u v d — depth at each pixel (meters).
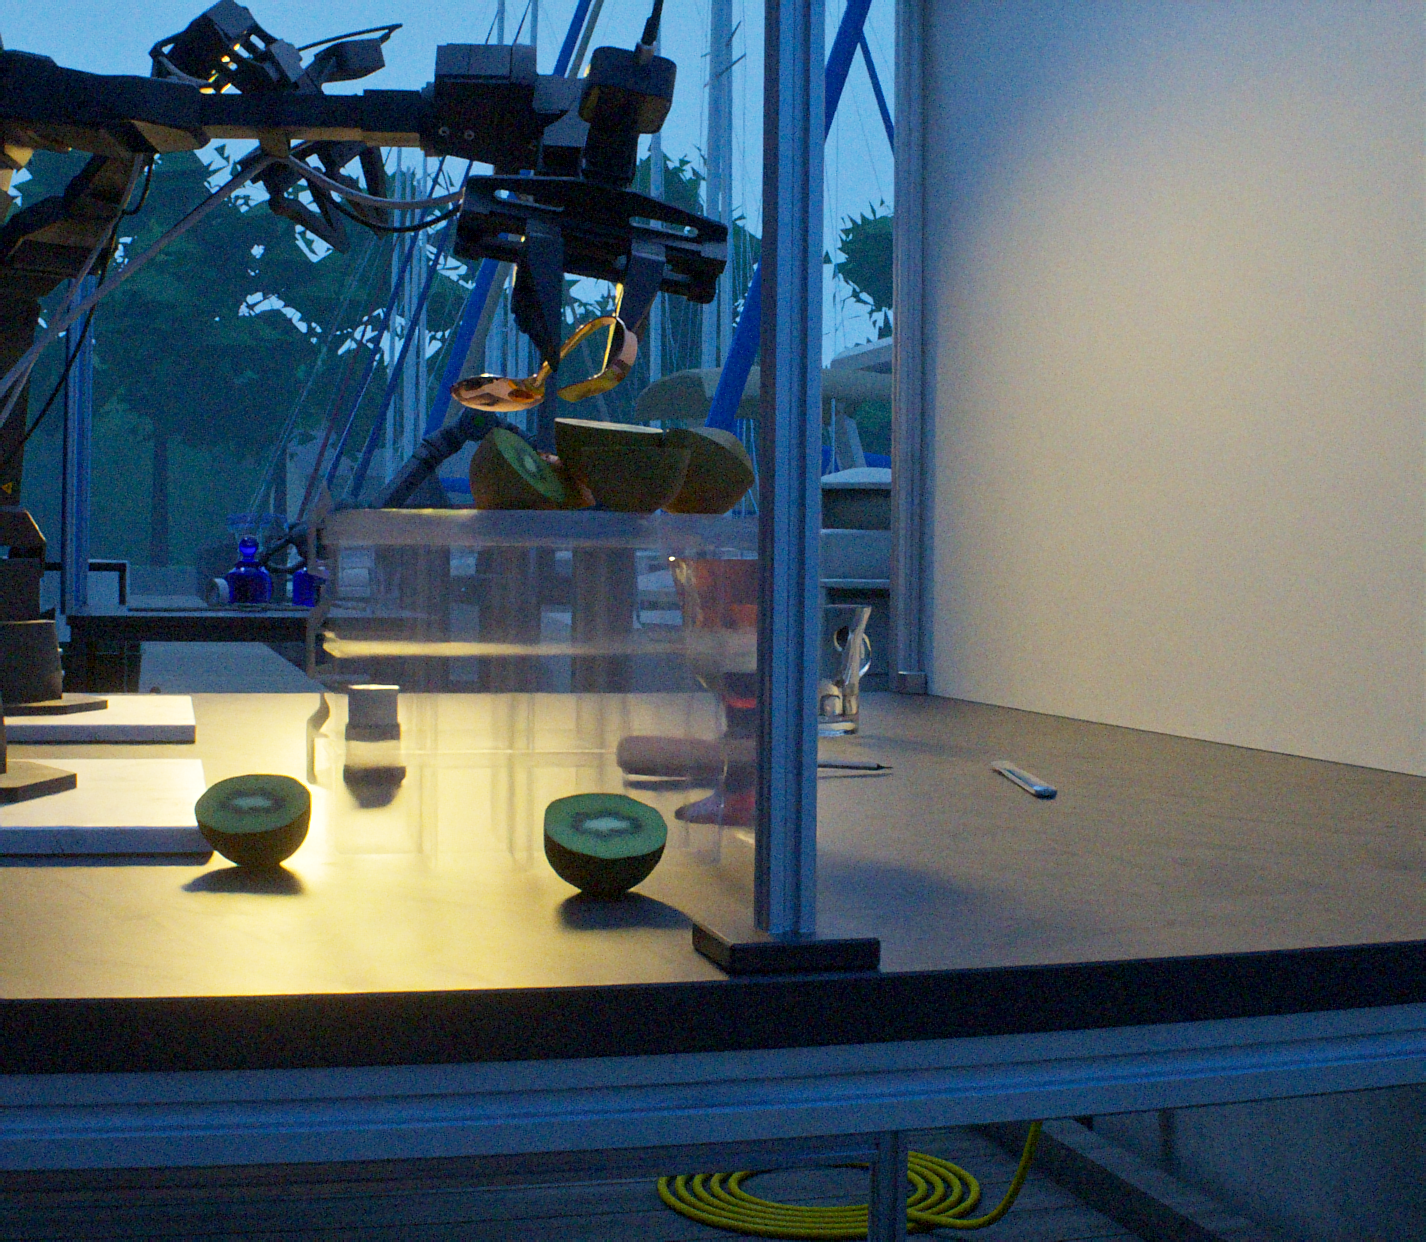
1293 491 1.755
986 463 2.420
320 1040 0.734
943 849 1.150
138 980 0.747
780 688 0.812
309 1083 0.743
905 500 2.621
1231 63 1.855
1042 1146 3.154
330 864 1.057
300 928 0.868
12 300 1.850
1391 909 0.940
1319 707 1.710
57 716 1.807
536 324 1.131
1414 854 1.126
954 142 2.522
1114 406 2.094
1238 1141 2.790
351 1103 0.756
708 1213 2.923
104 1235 2.748
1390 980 0.854
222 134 1.234
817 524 0.815
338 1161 0.746
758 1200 2.968
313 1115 0.752
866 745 1.832
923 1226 2.868
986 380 2.422
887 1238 2.604
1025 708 2.304
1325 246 1.703
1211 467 1.896
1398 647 1.597
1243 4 1.831
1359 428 1.654
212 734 1.842
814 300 0.814
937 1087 0.819
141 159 1.706
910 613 2.628
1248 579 1.829
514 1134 0.764
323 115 1.215
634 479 1.065
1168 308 1.979
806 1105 0.795
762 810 0.823
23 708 1.804
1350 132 1.663
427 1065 0.755
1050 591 2.243
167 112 1.187
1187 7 1.935
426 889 0.982
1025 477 2.310
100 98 1.171
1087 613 2.152
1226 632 1.866
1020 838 1.199
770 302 0.815
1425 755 1.559
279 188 1.722
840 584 3.456
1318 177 1.712
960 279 2.502
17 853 1.051
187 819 1.101
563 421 1.125
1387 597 1.613
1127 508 2.064
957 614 2.504
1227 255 1.866
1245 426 1.835
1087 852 1.140
